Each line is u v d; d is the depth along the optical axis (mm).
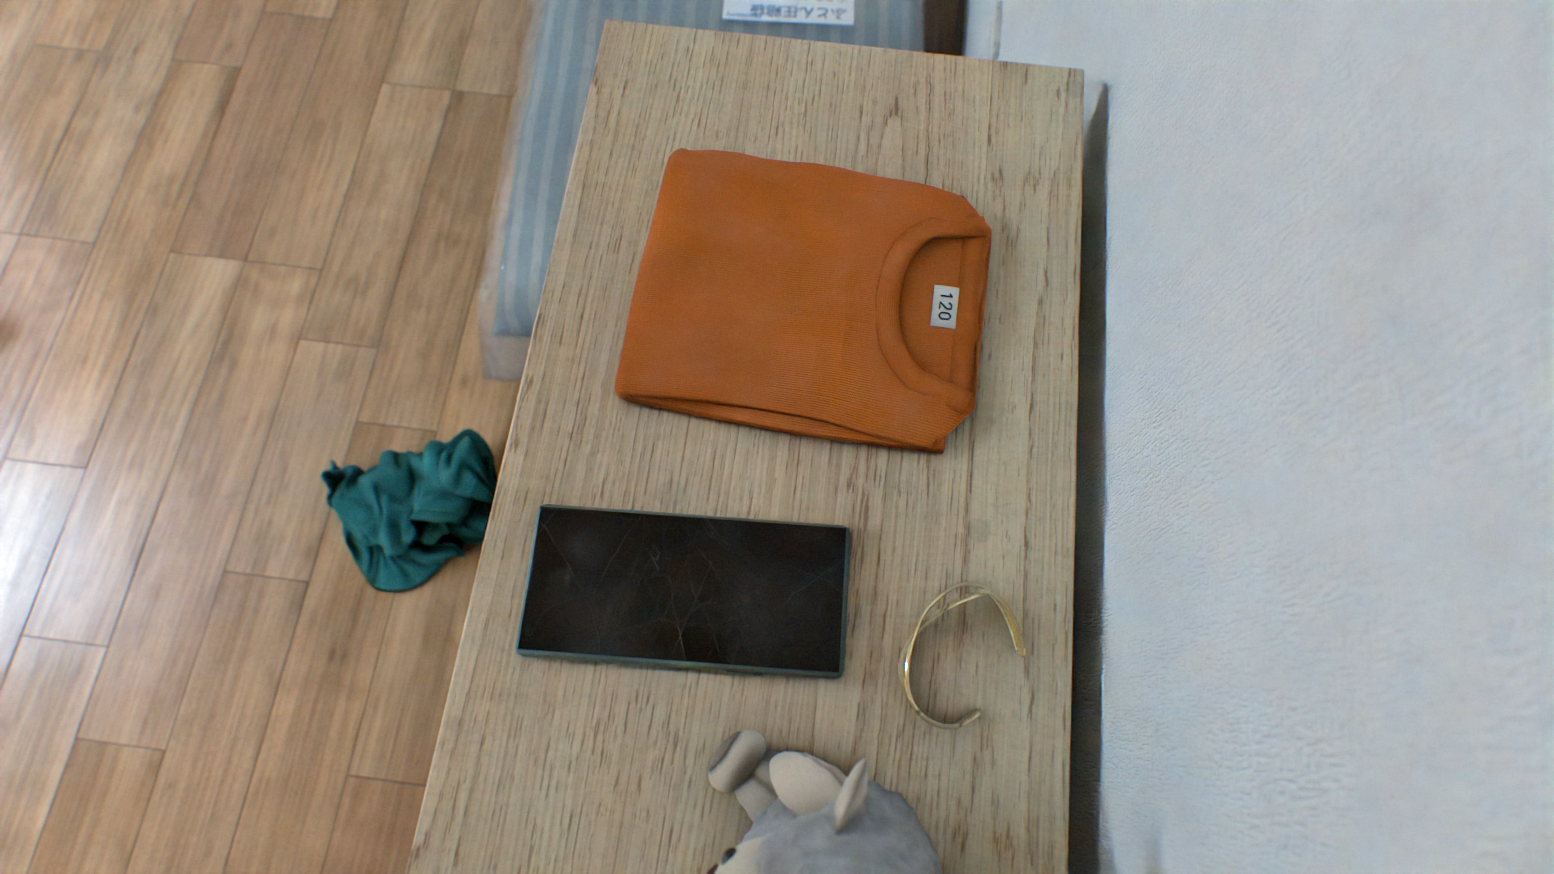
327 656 1120
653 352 485
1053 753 439
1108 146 561
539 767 436
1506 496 210
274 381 1238
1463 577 220
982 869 422
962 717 444
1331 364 288
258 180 1340
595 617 449
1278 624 301
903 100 562
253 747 1085
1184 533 382
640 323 491
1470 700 213
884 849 307
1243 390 345
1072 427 493
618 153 548
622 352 490
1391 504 251
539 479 482
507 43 1423
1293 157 329
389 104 1385
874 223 515
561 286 519
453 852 423
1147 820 384
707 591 454
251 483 1191
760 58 572
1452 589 223
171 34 1425
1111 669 447
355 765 1079
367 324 1266
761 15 1213
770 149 550
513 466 484
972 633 457
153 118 1374
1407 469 246
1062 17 731
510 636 456
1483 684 210
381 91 1392
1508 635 204
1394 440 253
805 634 447
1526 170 216
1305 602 286
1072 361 505
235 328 1263
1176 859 353
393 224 1317
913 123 556
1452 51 248
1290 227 325
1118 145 541
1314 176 313
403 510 1128
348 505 1126
